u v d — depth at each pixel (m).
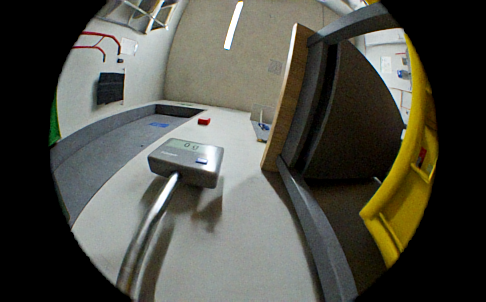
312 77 0.269
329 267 0.069
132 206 0.171
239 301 0.055
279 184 0.409
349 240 0.156
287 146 0.389
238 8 1.170
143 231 0.097
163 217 0.191
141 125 0.962
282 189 0.384
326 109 0.262
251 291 0.079
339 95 0.218
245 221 0.246
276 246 0.185
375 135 0.268
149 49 0.988
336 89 0.212
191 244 0.158
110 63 0.463
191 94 1.903
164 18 0.668
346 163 0.309
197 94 1.911
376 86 0.190
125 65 0.711
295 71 0.316
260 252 0.170
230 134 0.801
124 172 0.248
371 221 0.056
